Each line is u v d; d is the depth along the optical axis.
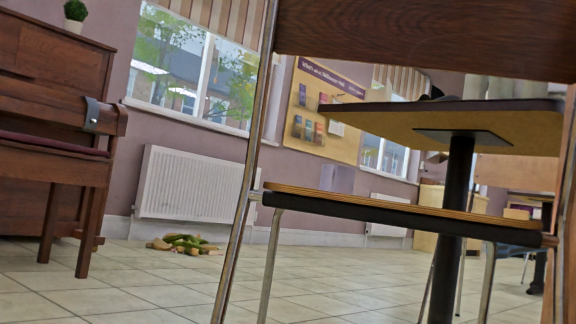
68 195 2.619
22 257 2.119
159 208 3.326
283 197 0.678
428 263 4.863
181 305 1.712
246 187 0.692
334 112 1.488
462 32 0.631
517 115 1.173
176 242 2.960
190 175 3.515
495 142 1.544
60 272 1.940
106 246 2.787
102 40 3.019
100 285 1.825
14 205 2.413
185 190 3.486
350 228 5.405
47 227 2.058
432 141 1.750
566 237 0.625
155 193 3.302
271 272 1.011
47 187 2.530
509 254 2.138
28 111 2.171
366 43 0.654
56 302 1.514
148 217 3.264
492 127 1.354
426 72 6.599
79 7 2.646
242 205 0.686
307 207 0.672
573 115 0.621
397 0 0.642
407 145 1.942
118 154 3.160
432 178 7.012
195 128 3.630
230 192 3.833
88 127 2.388
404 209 0.649
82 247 1.889
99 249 2.644
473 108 1.196
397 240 6.269
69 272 1.965
